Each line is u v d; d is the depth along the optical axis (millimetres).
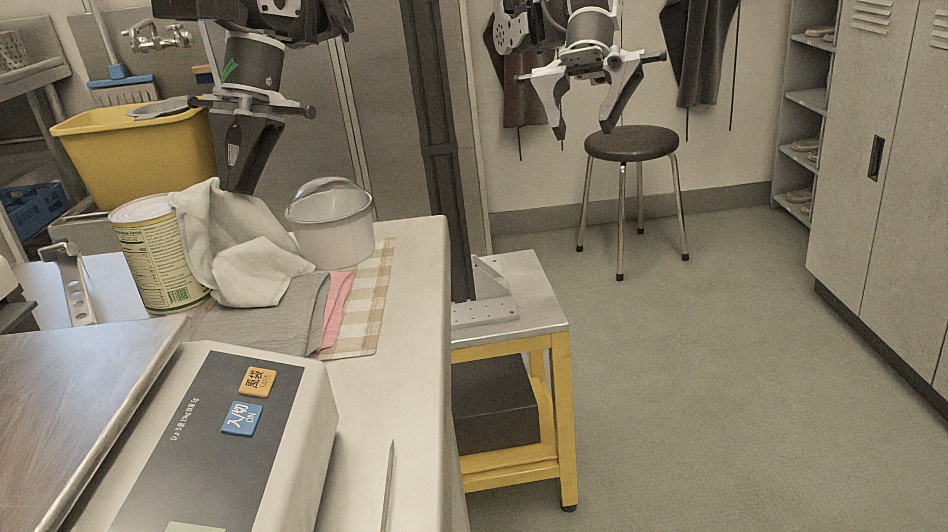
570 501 1369
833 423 1528
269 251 646
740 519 1322
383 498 414
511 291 1289
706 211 2639
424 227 788
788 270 2162
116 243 2024
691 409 1624
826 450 1458
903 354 1561
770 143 2516
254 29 644
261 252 643
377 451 452
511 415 1322
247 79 643
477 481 1314
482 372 1436
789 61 2331
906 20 1418
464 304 1245
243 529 318
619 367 1805
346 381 528
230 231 719
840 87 1698
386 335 583
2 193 2509
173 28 2181
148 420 367
